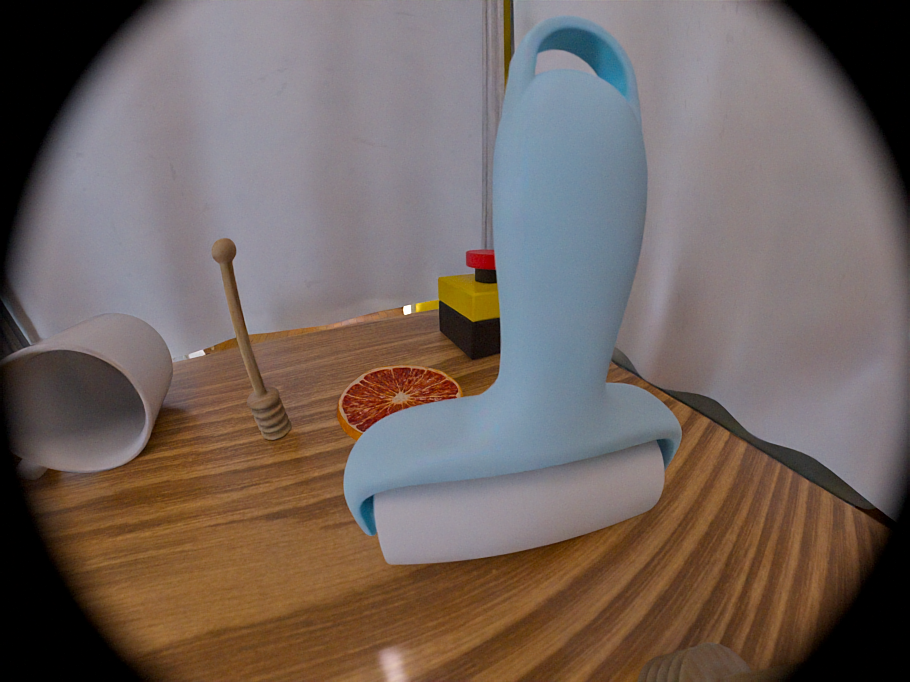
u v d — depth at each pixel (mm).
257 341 2270
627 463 74
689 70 94
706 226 123
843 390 75
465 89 255
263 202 214
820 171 67
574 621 57
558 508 68
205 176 180
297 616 54
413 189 293
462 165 302
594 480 71
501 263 51
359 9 163
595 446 63
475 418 66
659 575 65
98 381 106
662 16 96
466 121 276
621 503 70
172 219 171
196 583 53
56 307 121
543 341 53
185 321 208
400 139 258
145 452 98
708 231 124
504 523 66
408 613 61
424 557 64
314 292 272
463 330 221
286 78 166
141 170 135
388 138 251
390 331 272
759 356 118
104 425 96
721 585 54
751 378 123
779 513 70
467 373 201
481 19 210
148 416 95
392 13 179
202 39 119
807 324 85
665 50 106
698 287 139
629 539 81
